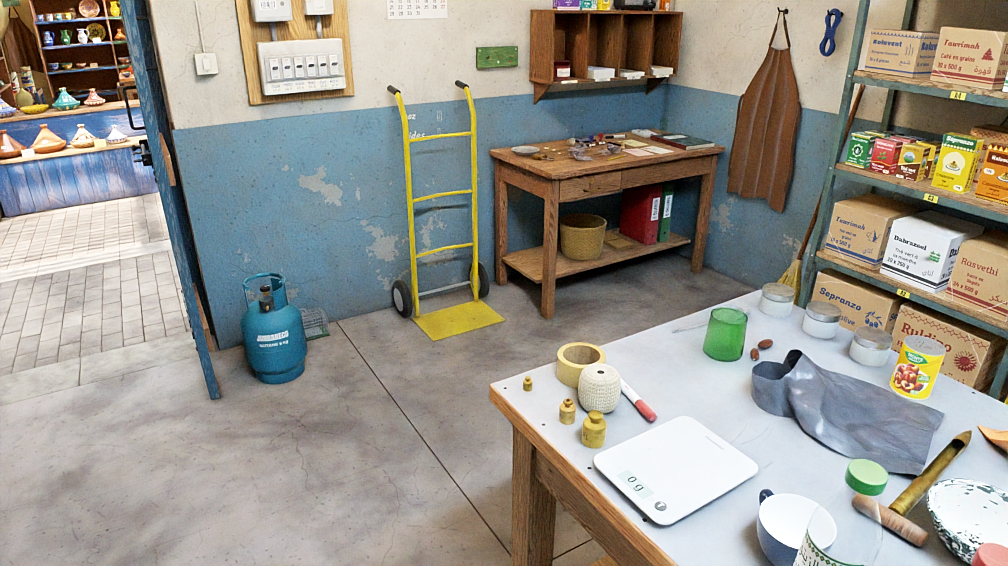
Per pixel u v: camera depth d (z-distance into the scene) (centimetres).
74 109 496.3
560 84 332.0
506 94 316.9
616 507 89.2
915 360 109.4
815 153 297.7
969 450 98.2
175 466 214.0
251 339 250.5
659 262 383.9
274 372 257.8
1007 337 203.4
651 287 351.0
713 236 368.1
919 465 92.9
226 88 246.8
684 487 90.1
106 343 291.1
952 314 219.2
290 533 187.8
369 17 266.3
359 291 314.6
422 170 307.8
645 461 95.4
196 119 245.2
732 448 97.9
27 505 193.3
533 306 329.3
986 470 93.6
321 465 216.5
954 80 202.8
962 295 216.9
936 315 230.9
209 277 271.6
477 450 224.7
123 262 382.9
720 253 366.4
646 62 334.2
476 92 307.6
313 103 267.8
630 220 368.8
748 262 349.6
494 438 230.9
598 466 94.6
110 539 182.5
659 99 373.3
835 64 277.9
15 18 735.4
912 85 213.6
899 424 102.7
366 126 284.2
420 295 319.1
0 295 338.3
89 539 182.0
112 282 355.4
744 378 119.4
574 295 341.4
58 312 320.0
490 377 268.1
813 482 92.8
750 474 92.4
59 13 763.3
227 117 251.3
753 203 337.4
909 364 110.6
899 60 217.6
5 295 338.4
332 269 302.1
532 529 125.2
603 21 324.4
